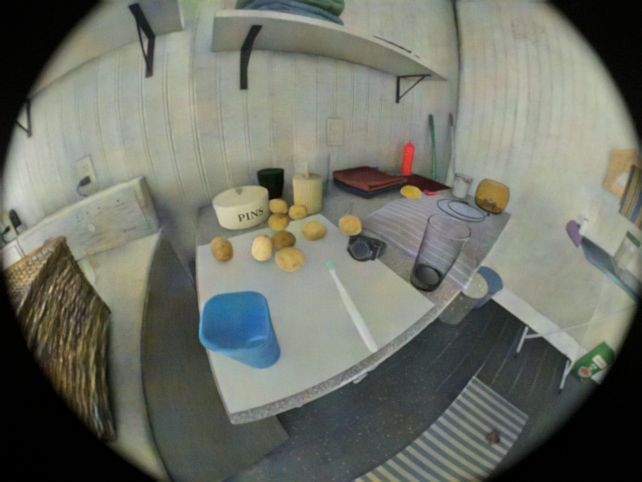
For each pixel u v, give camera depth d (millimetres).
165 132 383
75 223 219
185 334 329
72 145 188
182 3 154
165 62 266
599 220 301
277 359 171
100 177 302
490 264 1123
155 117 342
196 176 502
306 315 242
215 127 462
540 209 707
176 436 68
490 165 970
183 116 391
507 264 986
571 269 499
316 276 310
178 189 485
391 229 444
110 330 139
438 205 576
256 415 111
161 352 195
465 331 908
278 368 168
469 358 724
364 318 236
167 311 301
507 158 839
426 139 977
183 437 76
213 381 305
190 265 588
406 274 313
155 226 397
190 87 355
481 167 1038
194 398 184
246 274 307
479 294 793
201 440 97
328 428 484
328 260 346
